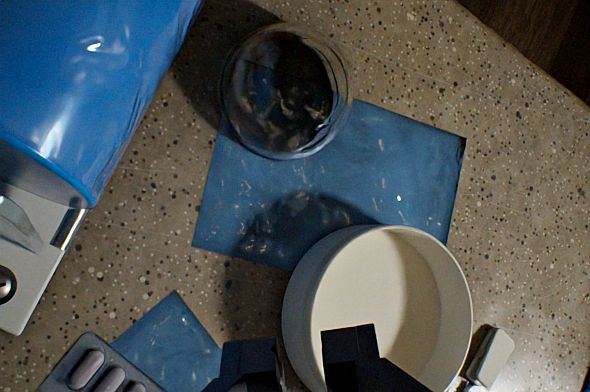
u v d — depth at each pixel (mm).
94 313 391
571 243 521
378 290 452
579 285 523
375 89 461
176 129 411
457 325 456
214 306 417
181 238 410
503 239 497
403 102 469
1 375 372
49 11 247
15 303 368
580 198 525
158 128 407
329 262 410
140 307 400
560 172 518
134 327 399
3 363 372
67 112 255
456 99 485
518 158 504
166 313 406
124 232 398
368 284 450
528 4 1699
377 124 461
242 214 425
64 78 252
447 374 446
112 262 395
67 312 385
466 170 487
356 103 456
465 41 489
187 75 414
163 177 407
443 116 481
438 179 478
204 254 415
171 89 410
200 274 414
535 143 510
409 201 469
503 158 499
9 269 366
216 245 418
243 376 210
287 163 437
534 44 1703
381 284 453
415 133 472
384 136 463
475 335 486
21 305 369
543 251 511
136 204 401
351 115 454
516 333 500
